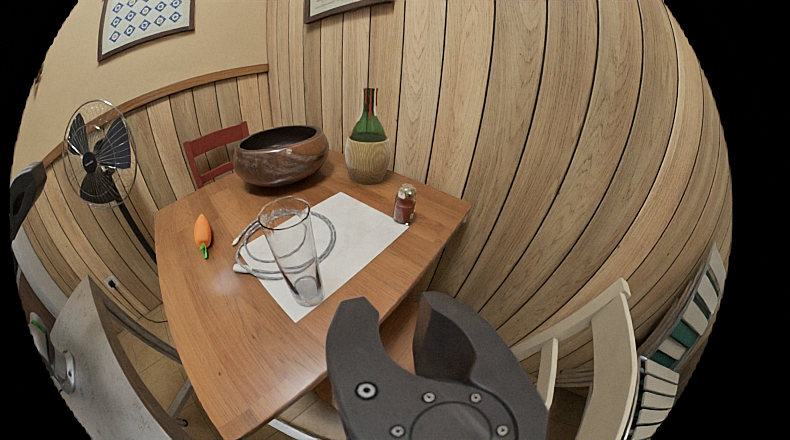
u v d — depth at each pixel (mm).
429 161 606
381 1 395
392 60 510
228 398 157
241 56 758
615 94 186
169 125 642
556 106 305
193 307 254
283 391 184
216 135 819
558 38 219
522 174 435
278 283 322
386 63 526
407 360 453
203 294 279
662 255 169
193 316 241
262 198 527
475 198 557
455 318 93
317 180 610
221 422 125
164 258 323
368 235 429
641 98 135
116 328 520
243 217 459
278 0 612
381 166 557
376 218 474
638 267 241
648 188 189
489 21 297
